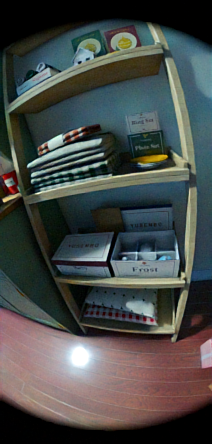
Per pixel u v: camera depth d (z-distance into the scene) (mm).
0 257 414
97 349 693
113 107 466
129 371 553
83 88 387
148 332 604
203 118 409
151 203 676
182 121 278
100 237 611
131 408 375
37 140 596
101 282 526
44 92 322
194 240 387
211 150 471
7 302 747
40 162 411
